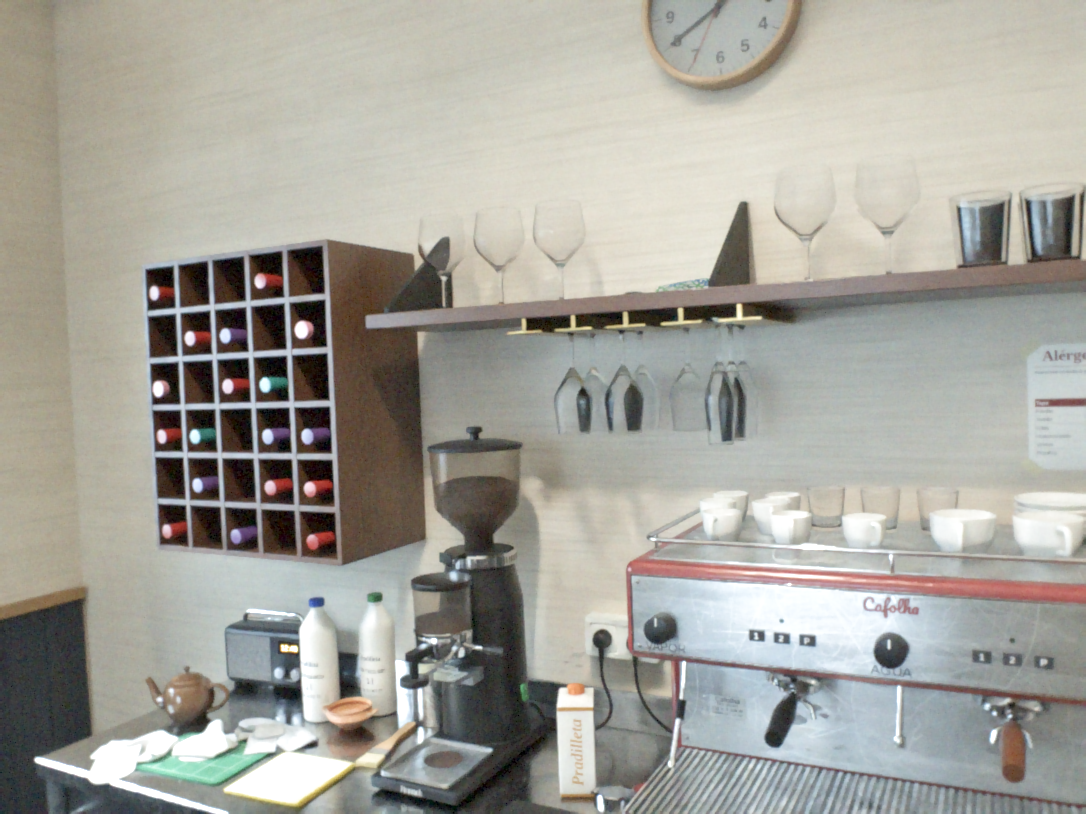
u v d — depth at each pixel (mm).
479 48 1944
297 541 1856
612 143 1814
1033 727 1229
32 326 2531
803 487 1675
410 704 2041
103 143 2519
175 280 1982
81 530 2649
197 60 2334
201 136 2340
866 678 1155
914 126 1554
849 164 1607
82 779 1724
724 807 1252
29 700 2487
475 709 1717
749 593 1217
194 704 1949
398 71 2044
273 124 2224
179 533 2027
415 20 2016
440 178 2007
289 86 2194
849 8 1592
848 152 1607
